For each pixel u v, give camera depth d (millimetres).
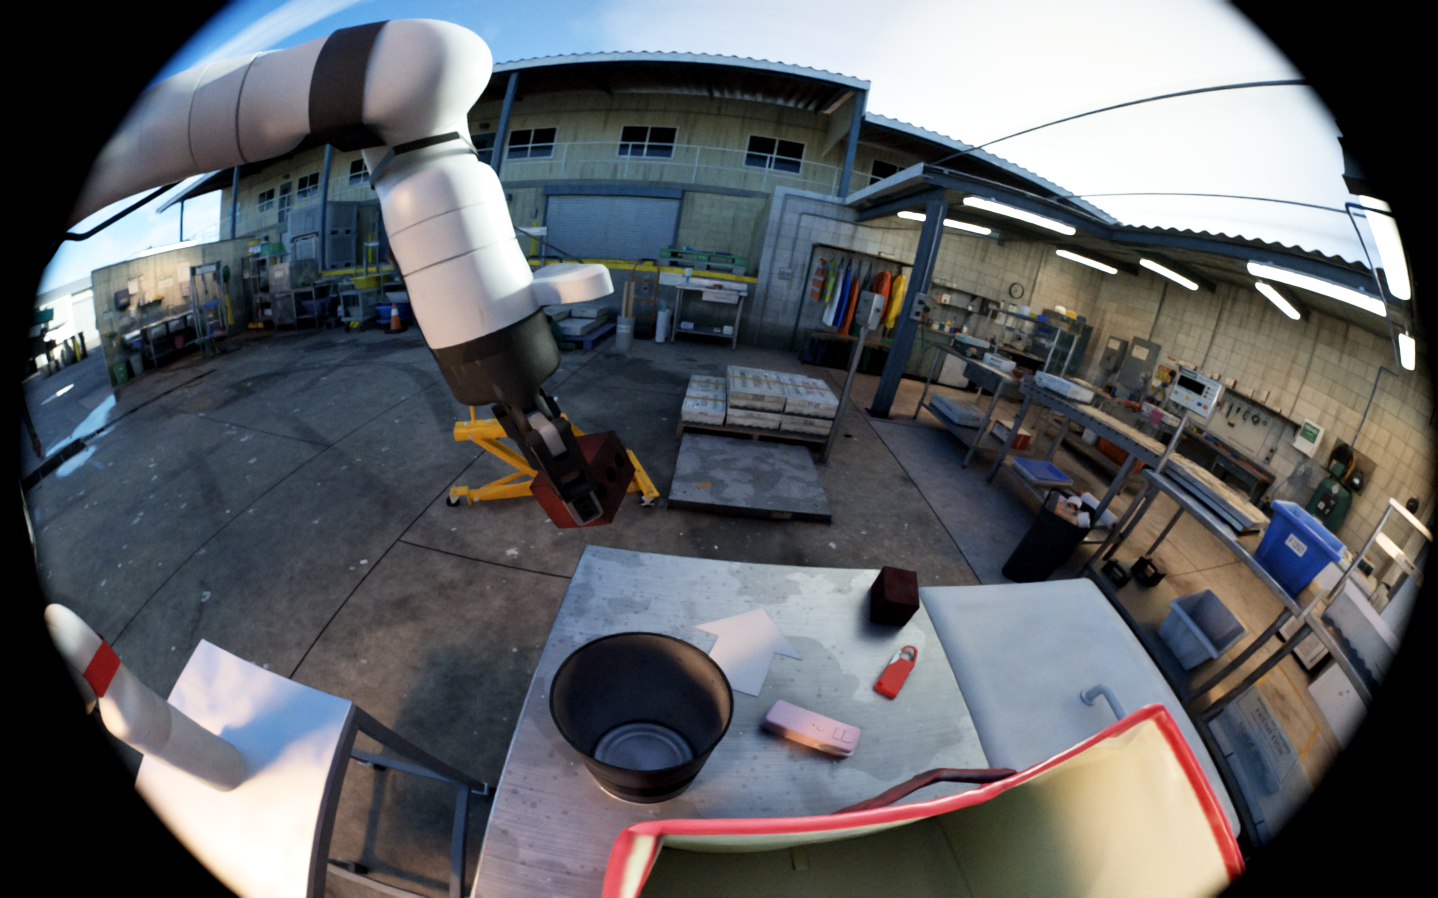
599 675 242
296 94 53
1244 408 2457
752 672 399
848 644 449
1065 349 2544
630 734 306
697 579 529
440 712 815
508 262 182
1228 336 2630
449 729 774
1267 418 2097
